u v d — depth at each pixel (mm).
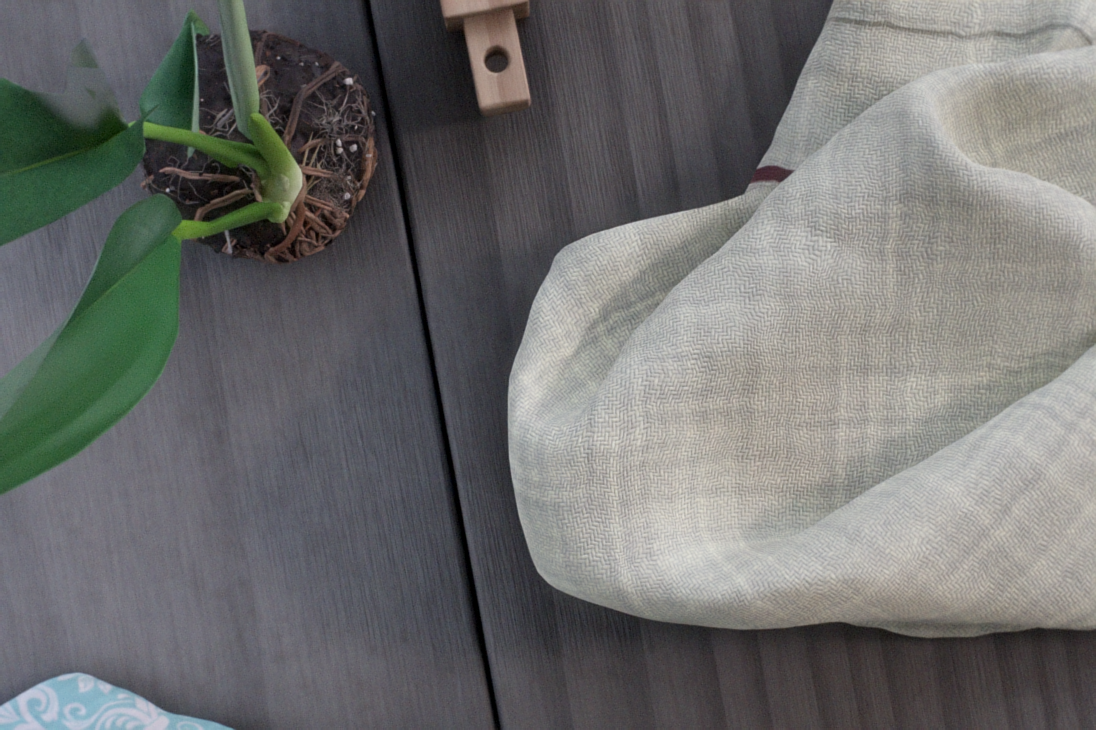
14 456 359
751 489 494
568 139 513
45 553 513
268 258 483
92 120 380
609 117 513
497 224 513
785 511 497
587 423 474
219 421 513
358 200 490
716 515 490
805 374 491
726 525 491
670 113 513
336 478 513
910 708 513
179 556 513
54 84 513
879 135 486
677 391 478
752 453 492
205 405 513
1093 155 505
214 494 513
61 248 513
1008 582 486
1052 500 483
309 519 513
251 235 475
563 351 490
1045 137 503
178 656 513
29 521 513
